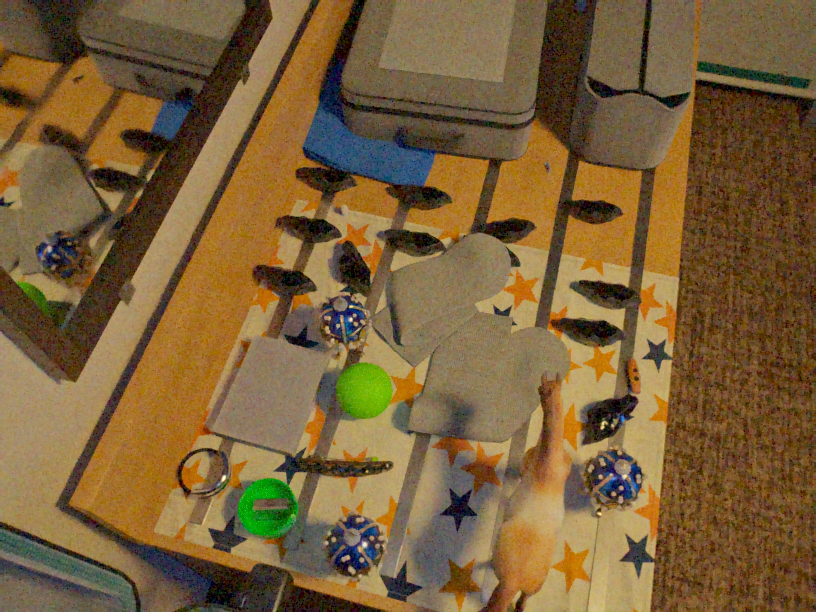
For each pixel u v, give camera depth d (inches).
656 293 33.25
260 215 33.06
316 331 32.37
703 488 49.14
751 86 64.29
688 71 34.12
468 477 28.94
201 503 28.44
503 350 31.48
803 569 46.44
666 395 30.67
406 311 32.03
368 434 29.89
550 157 37.52
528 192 36.35
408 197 35.29
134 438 25.75
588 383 30.98
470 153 37.00
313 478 28.92
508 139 35.67
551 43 41.94
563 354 31.53
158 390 26.78
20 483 22.35
